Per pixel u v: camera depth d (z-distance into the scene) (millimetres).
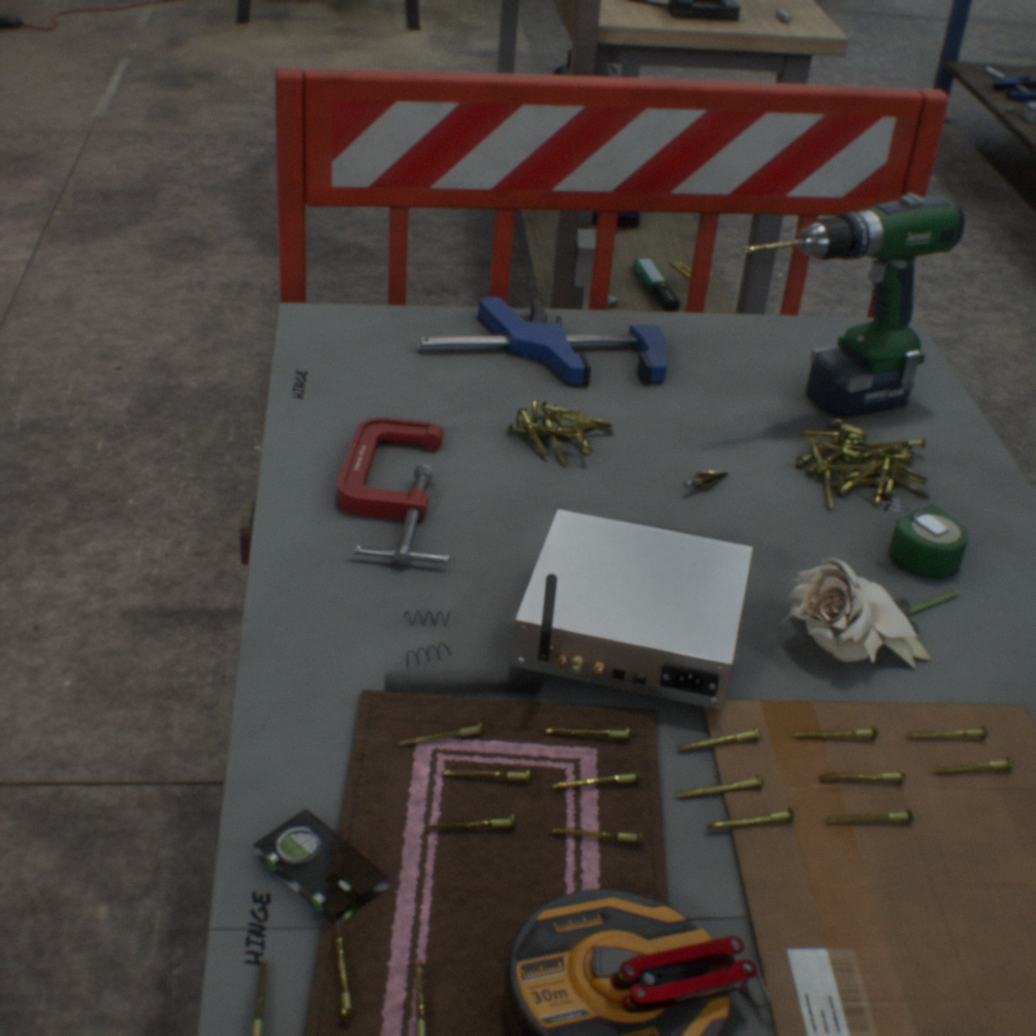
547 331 1742
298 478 1486
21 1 5463
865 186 2157
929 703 1257
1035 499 1554
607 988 940
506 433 1588
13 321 3334
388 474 1504
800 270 2239
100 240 3727
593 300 2227
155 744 2236
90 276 3552
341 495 1438
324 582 1346
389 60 5129
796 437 1625
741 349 1793
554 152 2067
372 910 1029
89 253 3659
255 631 1280
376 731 1181
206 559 2636
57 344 3258
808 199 2159
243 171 4177
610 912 1010
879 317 1644
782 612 1357
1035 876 1097
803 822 1129
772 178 2131
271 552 1378
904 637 1314
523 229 3967
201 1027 942
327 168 2040
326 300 3529
